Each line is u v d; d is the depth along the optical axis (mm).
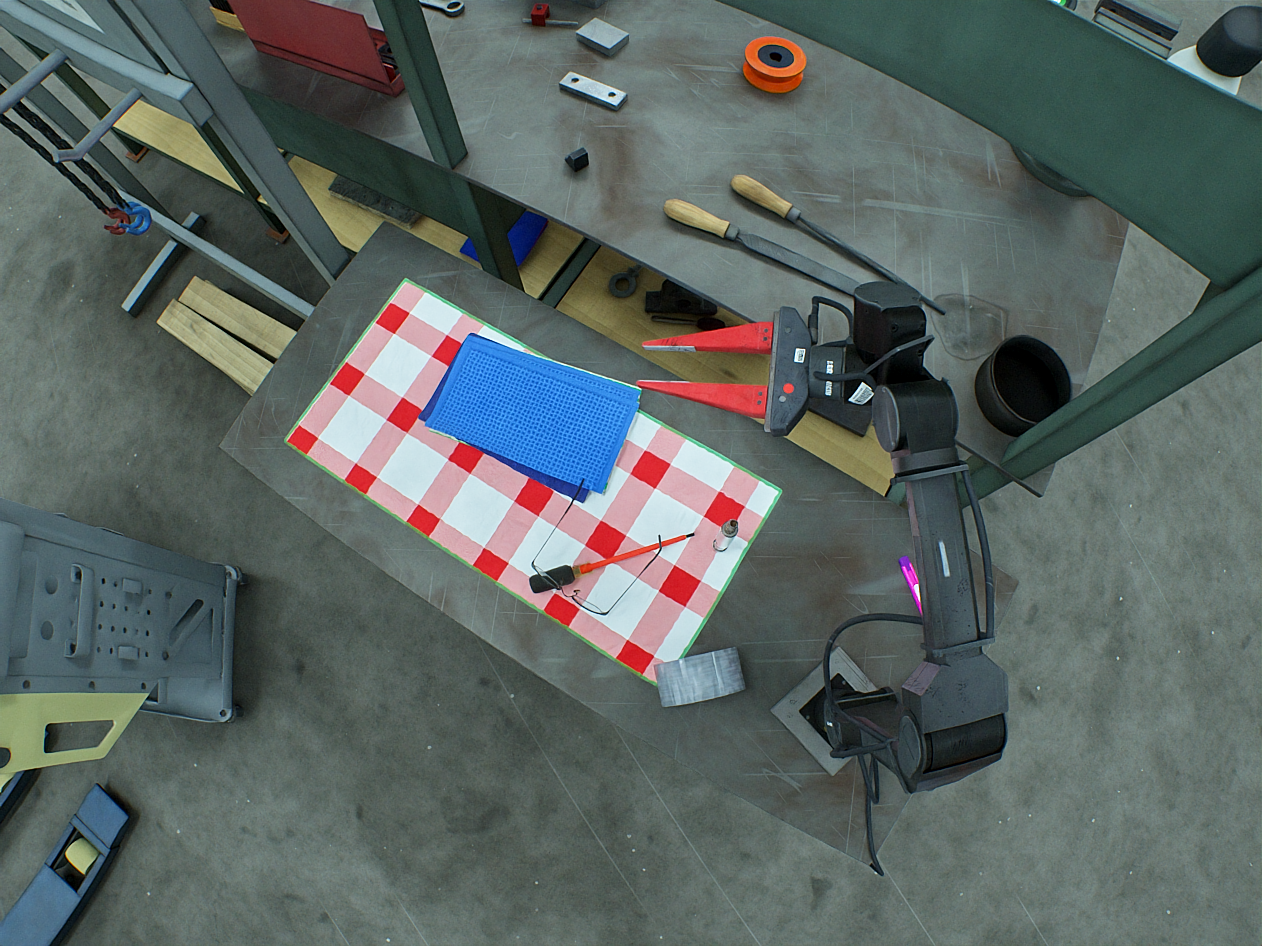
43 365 1974
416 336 1121
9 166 2202
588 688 991
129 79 721
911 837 1617
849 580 1022
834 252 992
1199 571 1755
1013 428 898
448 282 1144
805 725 962
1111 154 447
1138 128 412
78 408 1930
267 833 1630
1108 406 659
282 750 1686
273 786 1662
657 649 1002
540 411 1065
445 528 1047
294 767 1676
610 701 987
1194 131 386
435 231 1792
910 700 564
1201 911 1522
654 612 1015
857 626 1006
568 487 1047
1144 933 1514
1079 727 1666
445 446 1076
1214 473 1826
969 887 1576
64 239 2100
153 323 1992
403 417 1088
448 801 1659
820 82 1074
